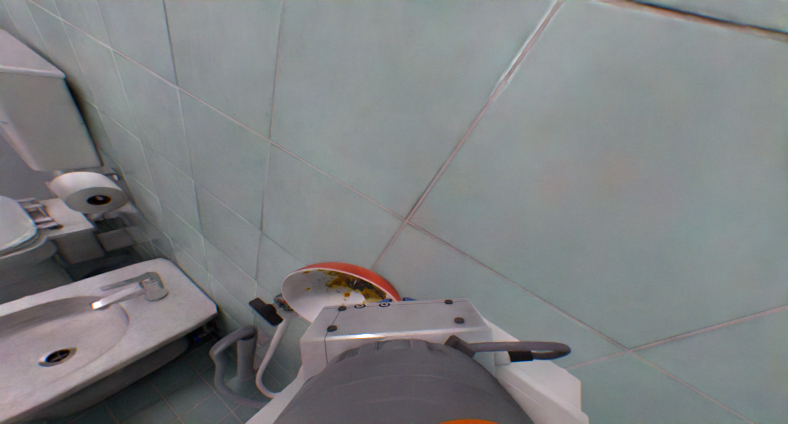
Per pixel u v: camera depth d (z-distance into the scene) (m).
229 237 0.492
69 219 0.892
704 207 0.127
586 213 0.155
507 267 0.200
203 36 0.273
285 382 0.775
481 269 0.214
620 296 0.165
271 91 0.255
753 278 0.129
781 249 0.119
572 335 0.196
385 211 0.244
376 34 0.175
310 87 0.226
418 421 0.063
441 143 0.184
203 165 0.413
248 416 0.864
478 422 0.066
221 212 0.459
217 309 0.836
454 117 0.172
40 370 0.642
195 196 0.496
